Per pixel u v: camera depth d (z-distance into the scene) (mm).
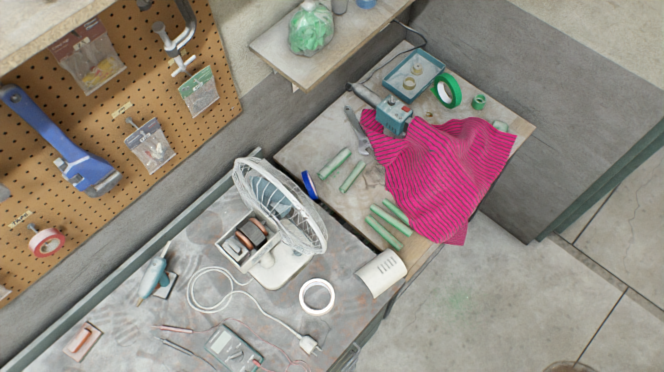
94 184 1059
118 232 1278
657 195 2423
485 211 2364
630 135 1470
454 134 1604
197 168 1367
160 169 1201
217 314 1346
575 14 1325
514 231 2303
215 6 1030
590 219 2382
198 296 1368
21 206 946
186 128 1176
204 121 1212
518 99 1691
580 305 2196
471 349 2121
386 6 1236
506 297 2215
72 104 884
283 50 1179
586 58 1394
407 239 1495
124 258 1378
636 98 1371
